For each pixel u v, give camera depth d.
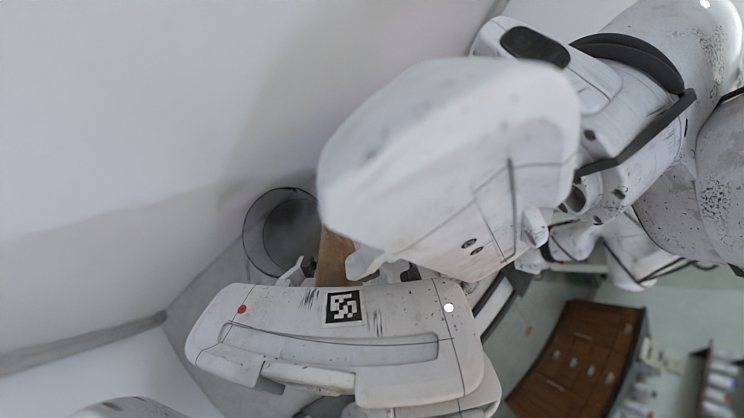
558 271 1.155
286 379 0.053
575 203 0.054
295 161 0.402
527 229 0.061
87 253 0.099
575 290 1.084
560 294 1.085
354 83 0.311
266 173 0.355
